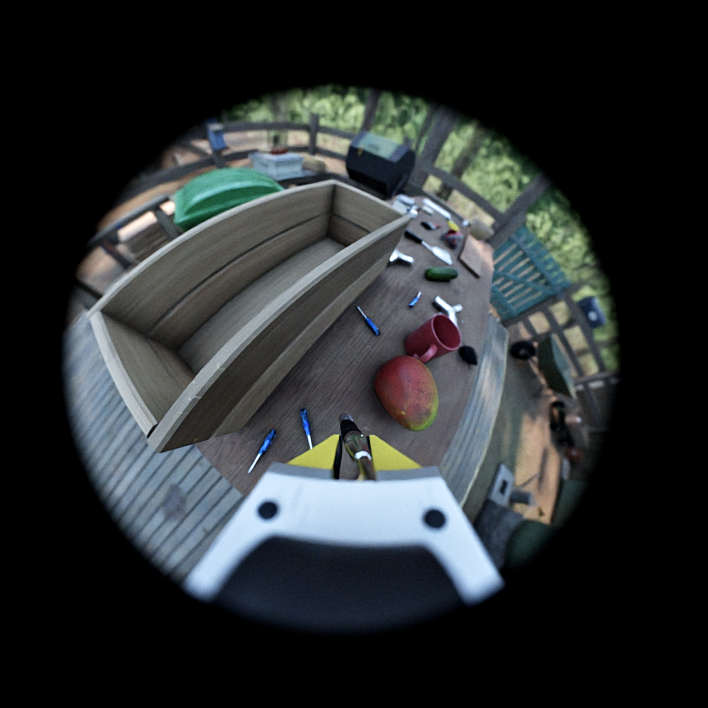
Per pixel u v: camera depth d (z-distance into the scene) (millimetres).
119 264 856
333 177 1830
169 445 78
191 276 168
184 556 469
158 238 827
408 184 1418
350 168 1138
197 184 401
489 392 1371
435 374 348
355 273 215
